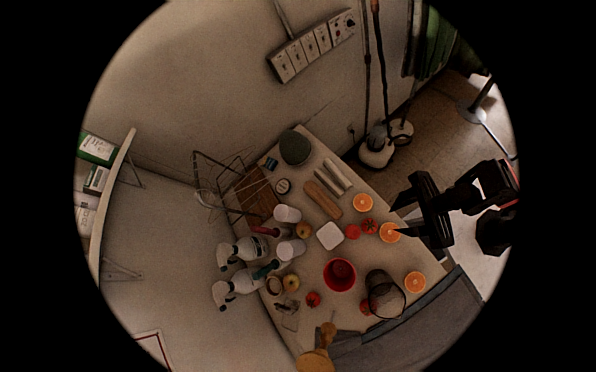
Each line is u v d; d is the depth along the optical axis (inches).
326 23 15.61
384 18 18.80
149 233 13.56
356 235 17.11
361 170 54.58
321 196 21.06
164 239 14.97
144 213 14.41
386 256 16.18
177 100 15.21
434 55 19.99
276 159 29.56
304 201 23.76
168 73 12.24
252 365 11.08
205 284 15.66
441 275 12.30
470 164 35.91
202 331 10.79
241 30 13.15
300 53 17.83
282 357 14.53
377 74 31.30
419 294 12.77
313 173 24.74
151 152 17.38
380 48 19.22
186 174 24.20
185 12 8.35
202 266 17.25
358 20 17.92
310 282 19.07
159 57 10.31
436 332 9.51
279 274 21.39
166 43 9.71
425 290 12.60
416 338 10.36
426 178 8.65
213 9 9.66
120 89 9.49
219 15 10.53
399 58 29.97
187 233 18.82
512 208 3.95
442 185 39.58
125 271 7.67
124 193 12.99
